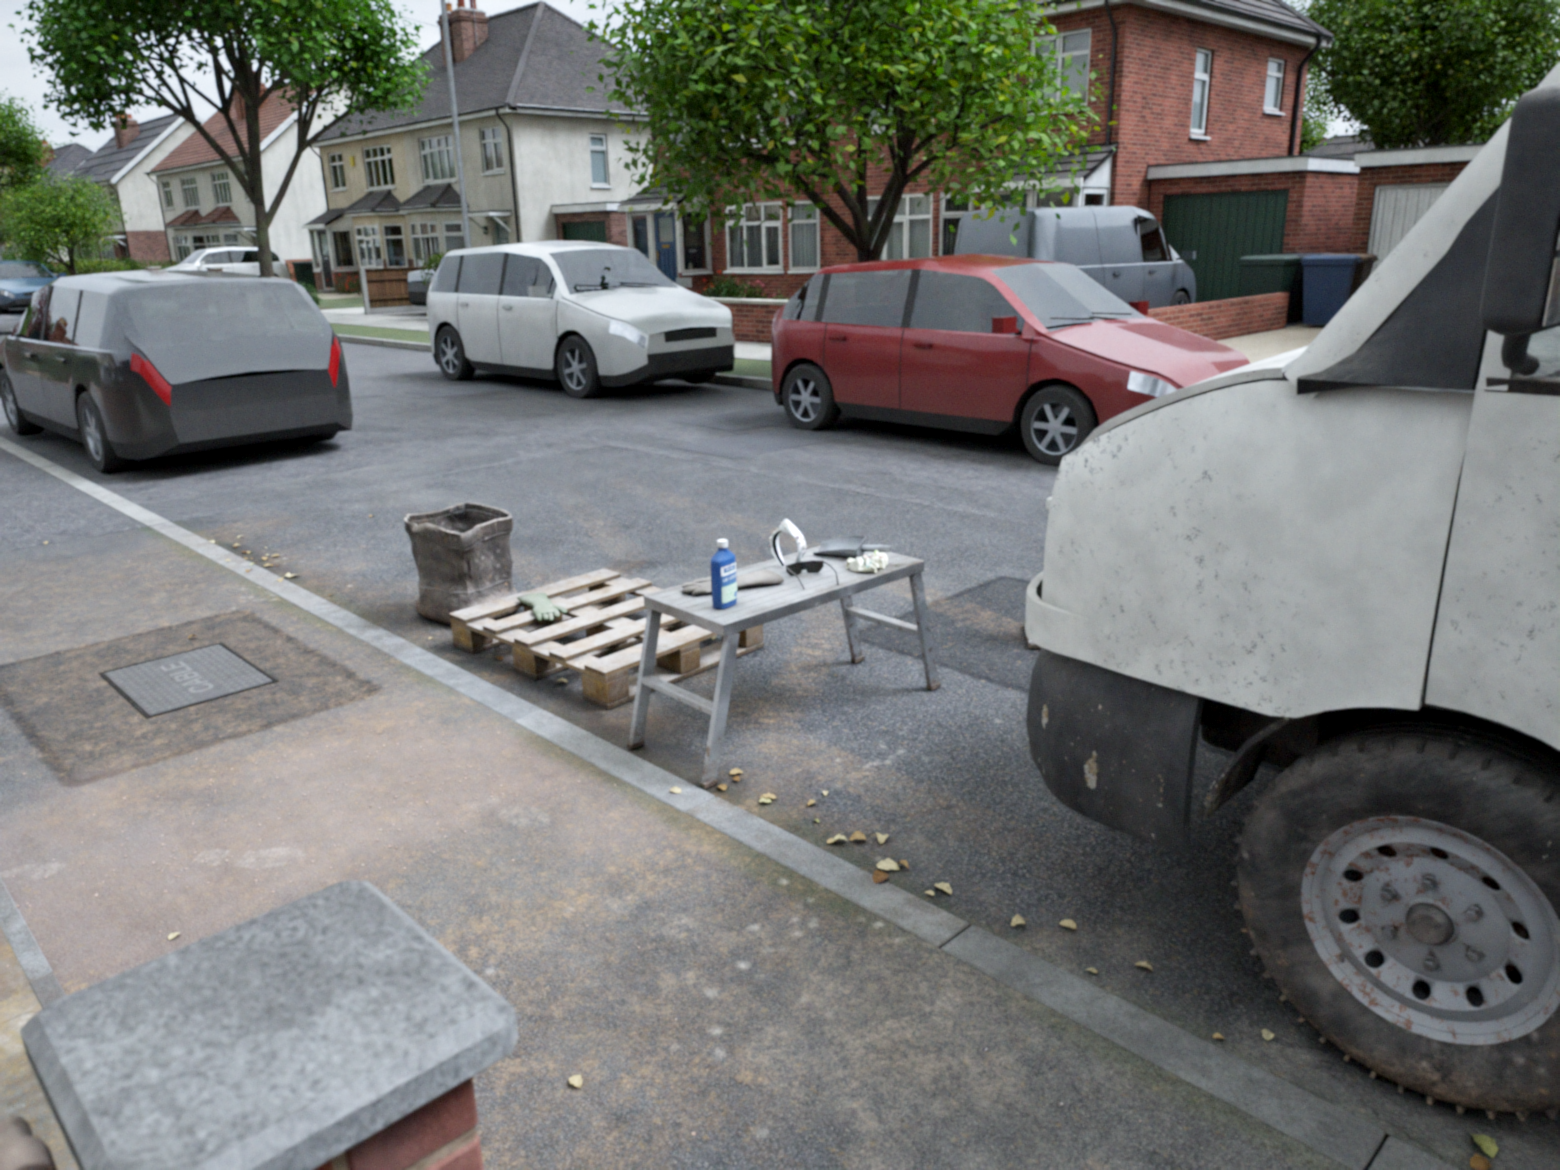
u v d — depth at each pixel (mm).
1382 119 28185
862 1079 2141
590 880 2830
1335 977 2117
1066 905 2676
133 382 7765
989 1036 2247
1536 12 26713
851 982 2420
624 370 11198
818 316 9135
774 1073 2162
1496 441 1681
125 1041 797
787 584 3538
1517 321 1443
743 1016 2322
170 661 4409
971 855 2901
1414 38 28133
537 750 3563
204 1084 754
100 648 4582
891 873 2828
